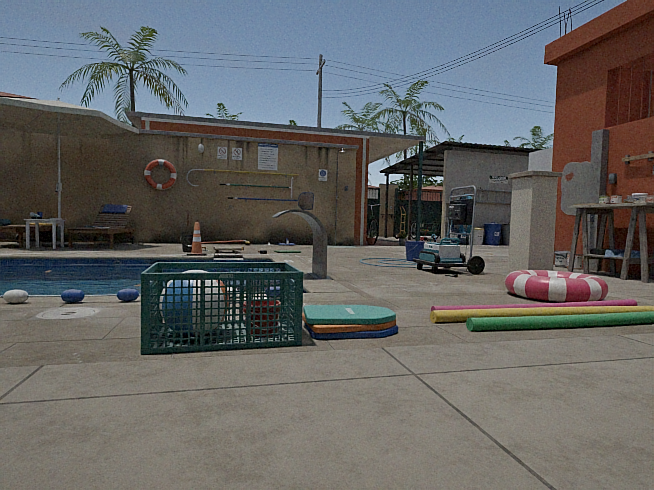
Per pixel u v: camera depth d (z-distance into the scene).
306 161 9.084
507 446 0.934
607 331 2.029
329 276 3.849
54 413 1.034
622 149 4.803
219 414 1.052
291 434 0.962
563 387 1.292
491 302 2.733
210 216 8.647
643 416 1.104
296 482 0.785
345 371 1.382
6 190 7.716
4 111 6.632
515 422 1.051
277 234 9.015
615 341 1.846
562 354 1.633
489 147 11.823
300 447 0.908
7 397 1.118
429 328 1.996
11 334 1.711
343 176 9.311
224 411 1.069
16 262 5.052
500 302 2.741
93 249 6.343
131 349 1.557
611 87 5.034
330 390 1.222
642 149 4.570
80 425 0.978
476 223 11.846
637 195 4.412
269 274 1.609
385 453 0.893
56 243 6.708
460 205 4.421
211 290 1.557
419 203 10.016
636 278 4.346
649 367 1.504
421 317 2.230
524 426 1.031
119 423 0.993
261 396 1.167
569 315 2.089
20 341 1.619
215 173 8.620
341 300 2.662
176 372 1.333
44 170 7.851
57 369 1.332
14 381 1.227
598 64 5.131
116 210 7.809
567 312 2.279
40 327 1.830
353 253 6.961
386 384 1.279
